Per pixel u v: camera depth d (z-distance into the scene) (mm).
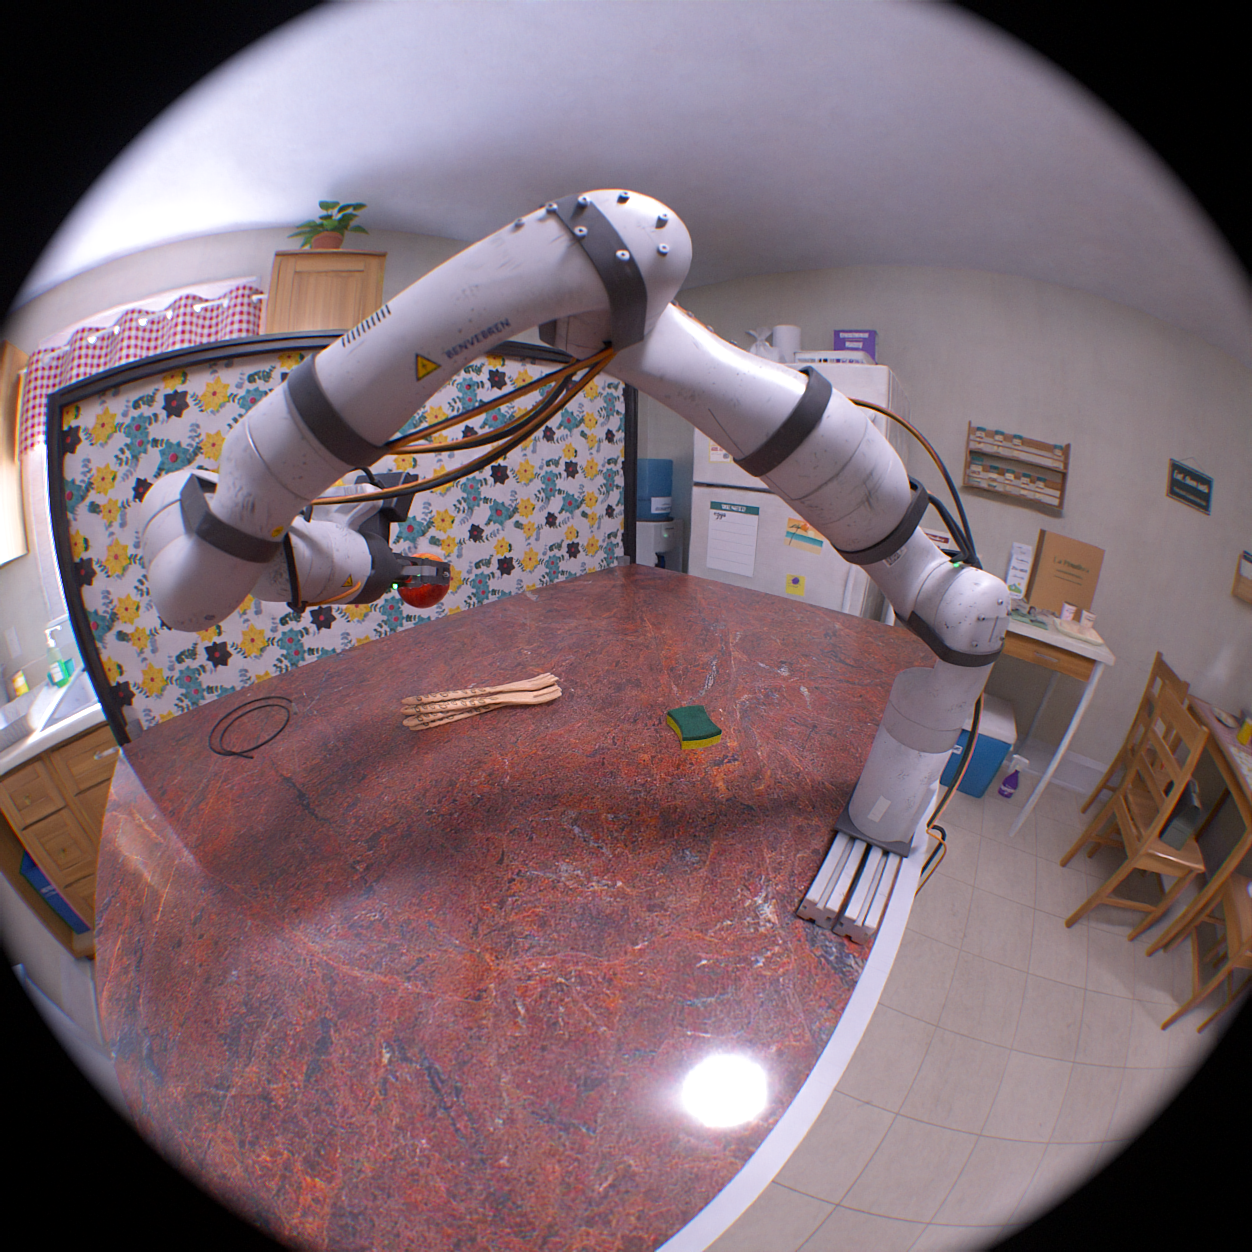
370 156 539
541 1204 104
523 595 1384
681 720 700
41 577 394
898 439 1333
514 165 804
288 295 741
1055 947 715
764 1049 249
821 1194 281
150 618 527
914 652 1010
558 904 406
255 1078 121
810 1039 251
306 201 623
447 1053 230
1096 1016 381
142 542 130
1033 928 826
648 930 380
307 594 269
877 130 462
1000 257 851
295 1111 112
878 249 1195
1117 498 991
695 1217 96
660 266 168
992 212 604
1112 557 1083
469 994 293
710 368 246
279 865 377
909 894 388
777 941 358
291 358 631
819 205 979
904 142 469
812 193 908
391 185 739
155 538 130
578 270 157
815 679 883
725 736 702
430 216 1025
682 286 2025
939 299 1238
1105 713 1224
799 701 802
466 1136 156
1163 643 935
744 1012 287
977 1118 320
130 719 496
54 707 373
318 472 173
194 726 591
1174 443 662
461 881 420
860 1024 255
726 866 458
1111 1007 366
